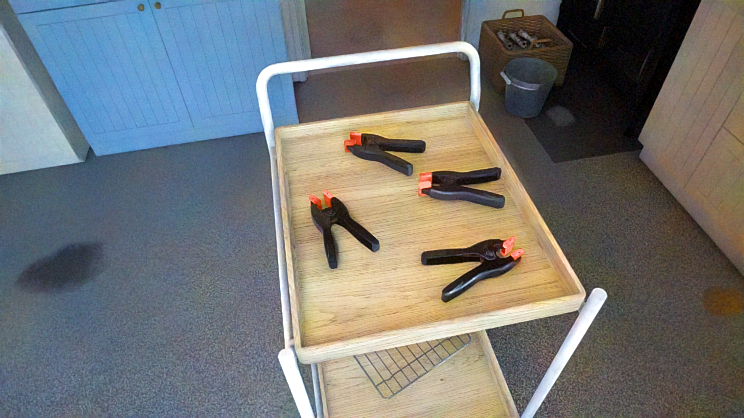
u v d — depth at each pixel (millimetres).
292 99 2215
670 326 1537
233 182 2078
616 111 2352
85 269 1771
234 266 1762
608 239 1796
